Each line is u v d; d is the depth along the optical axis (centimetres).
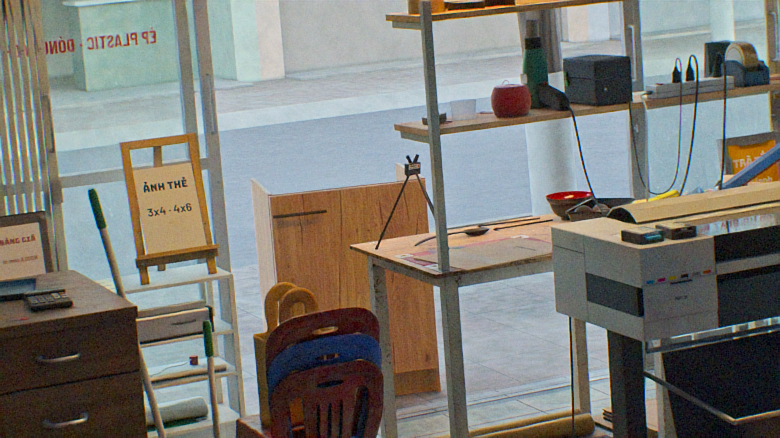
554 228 498.5
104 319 472.1
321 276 707.8
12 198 622.2
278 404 504.9
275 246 702.6
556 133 1008.6
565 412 585.1
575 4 522.0
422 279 528.3
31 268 601.8
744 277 474.2
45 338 468.2
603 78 534.9
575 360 593.5
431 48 502.9
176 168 621.3
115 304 478.5
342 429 515.5
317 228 705.0
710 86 543.5
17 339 465.4
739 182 554.5
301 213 699.7
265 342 521.6
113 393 476.9
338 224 706.4
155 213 615.6
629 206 498.0
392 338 716.8
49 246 604.5
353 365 509.9
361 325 511.4
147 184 616.6
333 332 507.7
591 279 483.8
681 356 491.3
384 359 565.4
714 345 495.3
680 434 488.1
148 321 611.7
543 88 533.0
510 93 519.6
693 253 466.4
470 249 539.4
